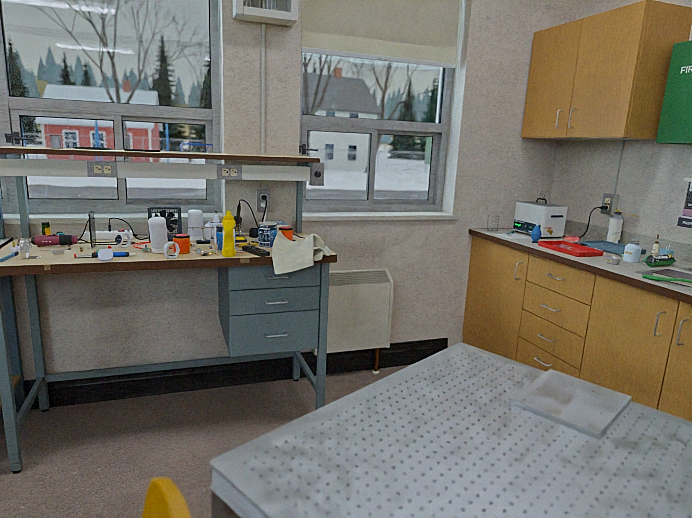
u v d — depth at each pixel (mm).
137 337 2611
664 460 986
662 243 2532
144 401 2627
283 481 878
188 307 2663
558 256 2409
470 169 3042
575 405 1162
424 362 1393
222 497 905
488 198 3133
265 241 2289
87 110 2409
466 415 1123
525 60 2993
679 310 1872
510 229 3170
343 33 2686
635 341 2056
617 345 2141
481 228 3161
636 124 2396
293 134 2635
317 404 2425
